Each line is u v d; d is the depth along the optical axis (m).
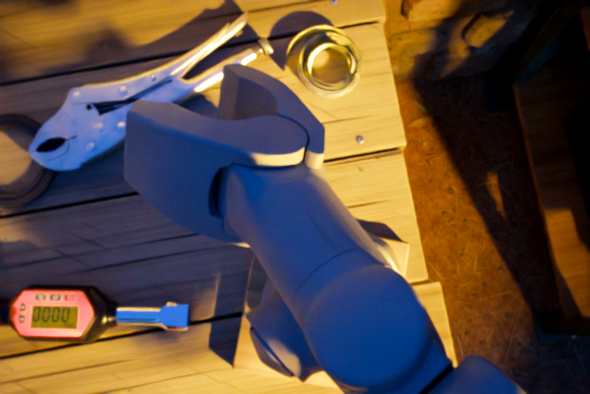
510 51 1.509
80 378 0.696
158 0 0.751
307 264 0.449
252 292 0.691
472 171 1.604
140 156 0.525
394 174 0.725
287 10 0.750
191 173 0.508
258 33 0.746
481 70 1.593
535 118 1.455
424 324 0.406
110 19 0.748
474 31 1.347
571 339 1.552
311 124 0.520
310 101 0.736
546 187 1.434
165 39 0.745
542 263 1.575
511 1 1.286
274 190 0.484
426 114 1.622
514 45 1.485
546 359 1.546
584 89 1.464
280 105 0.530
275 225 0.472
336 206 0.479
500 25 1.337
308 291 0.444
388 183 0.724
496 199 1.595
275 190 0.484
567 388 1.537
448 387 0.391
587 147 1.359
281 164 0.495
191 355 0.699
